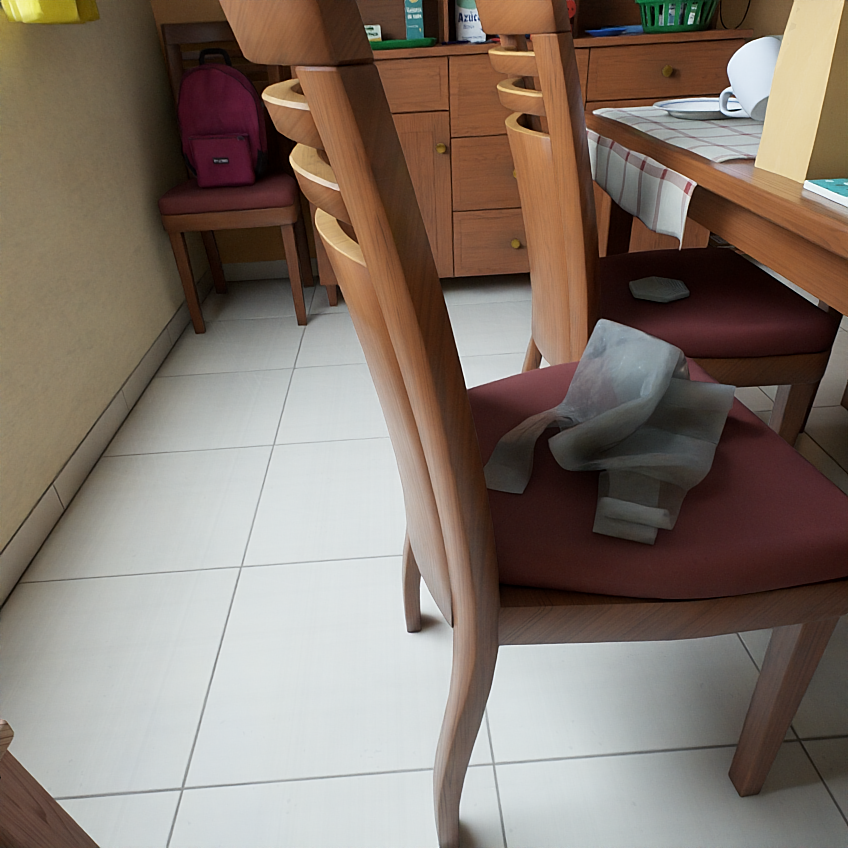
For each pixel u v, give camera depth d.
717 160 0.856
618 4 2.381
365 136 0.391
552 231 1.032
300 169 0.508
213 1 2.322
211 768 0.962
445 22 2.168
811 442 1.598
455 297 2.559
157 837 0.882
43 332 1.482
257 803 0.914
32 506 1.393
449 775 0.757
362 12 2.352
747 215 0.853
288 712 1.035
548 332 1.177
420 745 0.976
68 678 1.111
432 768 0.947
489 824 0.875
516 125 1.061
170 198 2.107
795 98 0.740
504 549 0.641
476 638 0.640
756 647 1.096
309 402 1.894
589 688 1.045
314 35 0.365
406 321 0.466
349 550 1.348
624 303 1.140
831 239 0.602
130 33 2.110
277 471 1.604
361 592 1.247
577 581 0.635
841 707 0.995
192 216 2.127
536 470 0.731
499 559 0.642
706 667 1.067
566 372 0.935
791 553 0.618
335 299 2.524
